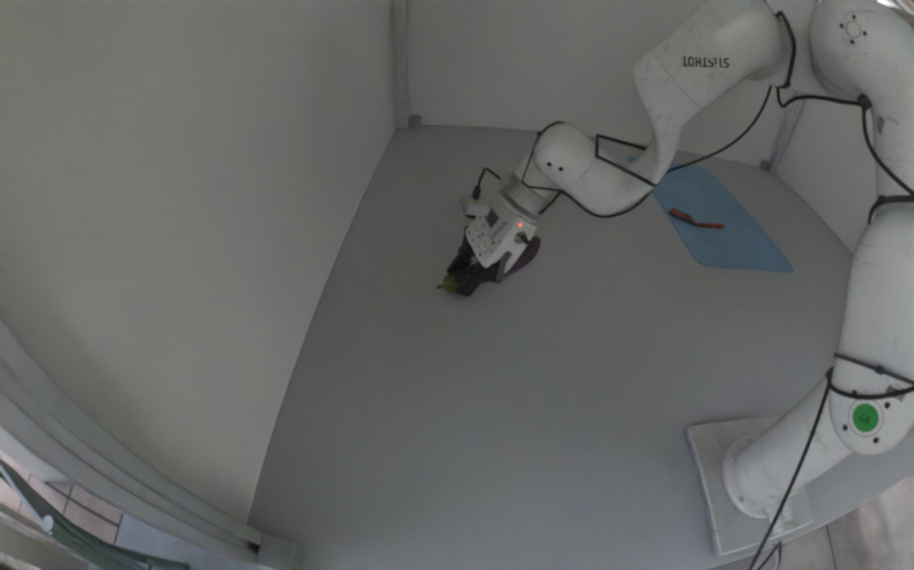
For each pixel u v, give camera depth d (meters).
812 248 0.845
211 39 0.266
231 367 0.362
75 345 0.163
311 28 0.475
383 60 0.945
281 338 0.488
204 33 0.254
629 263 0.742
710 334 0.604
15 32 0.075
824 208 0.979
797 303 0.670
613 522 0.383
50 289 0.143
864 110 0.174
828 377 0.228
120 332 0.207
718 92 0.296
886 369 0.160
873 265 0.169
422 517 0.390
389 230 0.791
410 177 0.966
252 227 0.399
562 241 0.785
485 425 0.482
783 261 0.781
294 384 0.511
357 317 0.612
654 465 0.435
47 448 0.105
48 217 0.138
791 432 0.310
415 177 0.967
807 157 1.042
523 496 0.412
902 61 0.118
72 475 0.118
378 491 0.410
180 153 0.261
